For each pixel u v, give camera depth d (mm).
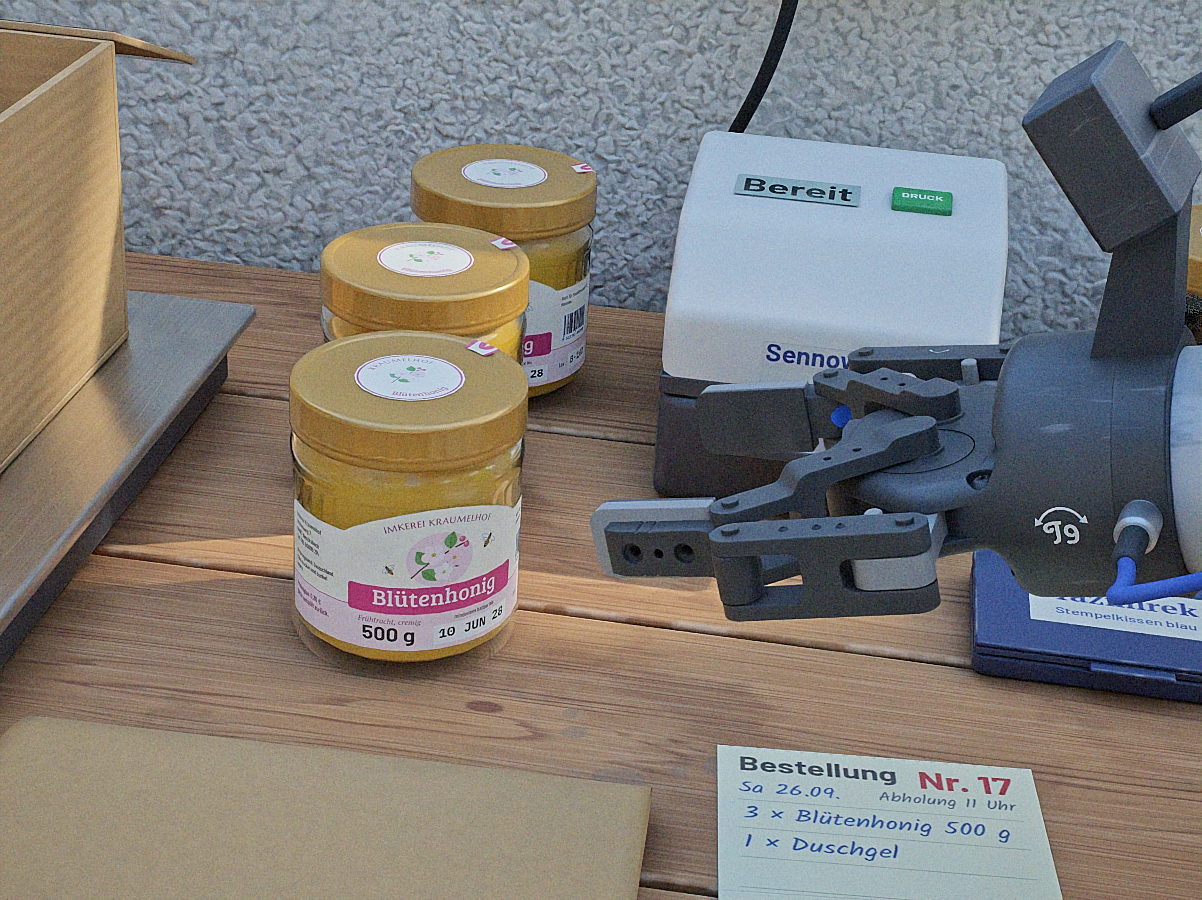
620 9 987
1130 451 537
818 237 810
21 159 731
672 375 817
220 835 607
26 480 744
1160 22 952
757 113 999
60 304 783
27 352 757
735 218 815
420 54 1011
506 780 633
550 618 758
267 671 715
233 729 682
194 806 614
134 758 629
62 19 1032
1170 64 960
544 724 696
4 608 666
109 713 686
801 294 804
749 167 850
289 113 1035
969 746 700
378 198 1048
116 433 782
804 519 552
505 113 1018
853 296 802
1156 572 548
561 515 829
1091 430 542
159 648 724
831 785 674
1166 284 537
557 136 1019
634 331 1003
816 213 818
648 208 1029
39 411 775
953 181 846
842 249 808
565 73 1005
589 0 987
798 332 801
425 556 693
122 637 729
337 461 689
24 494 735
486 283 787
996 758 694
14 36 808
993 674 739
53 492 737
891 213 820
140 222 1074
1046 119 522
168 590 759
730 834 647
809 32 978
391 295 770
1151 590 500
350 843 606
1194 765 698
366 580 697
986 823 660
